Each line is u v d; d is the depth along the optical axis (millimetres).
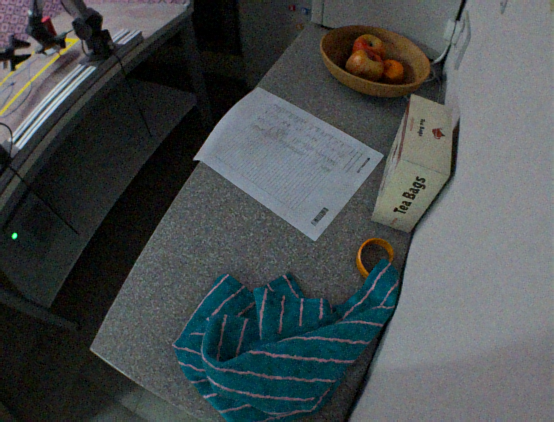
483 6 376
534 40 182
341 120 614
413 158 370
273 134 595
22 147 720
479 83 348
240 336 399
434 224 394
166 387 391
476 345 166
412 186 405
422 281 352
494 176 236
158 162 1700
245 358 346
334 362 369
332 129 601
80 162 1424
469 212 275
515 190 188
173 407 1128
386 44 685
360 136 595
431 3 581
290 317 420
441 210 382
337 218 515
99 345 413
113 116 1567
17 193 756
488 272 192
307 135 594
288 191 537
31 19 693
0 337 1189
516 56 224
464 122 387
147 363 406
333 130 600
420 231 462
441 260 312
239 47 1714
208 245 493
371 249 490
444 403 166
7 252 1184
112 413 1088
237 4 1456
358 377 400
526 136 186
